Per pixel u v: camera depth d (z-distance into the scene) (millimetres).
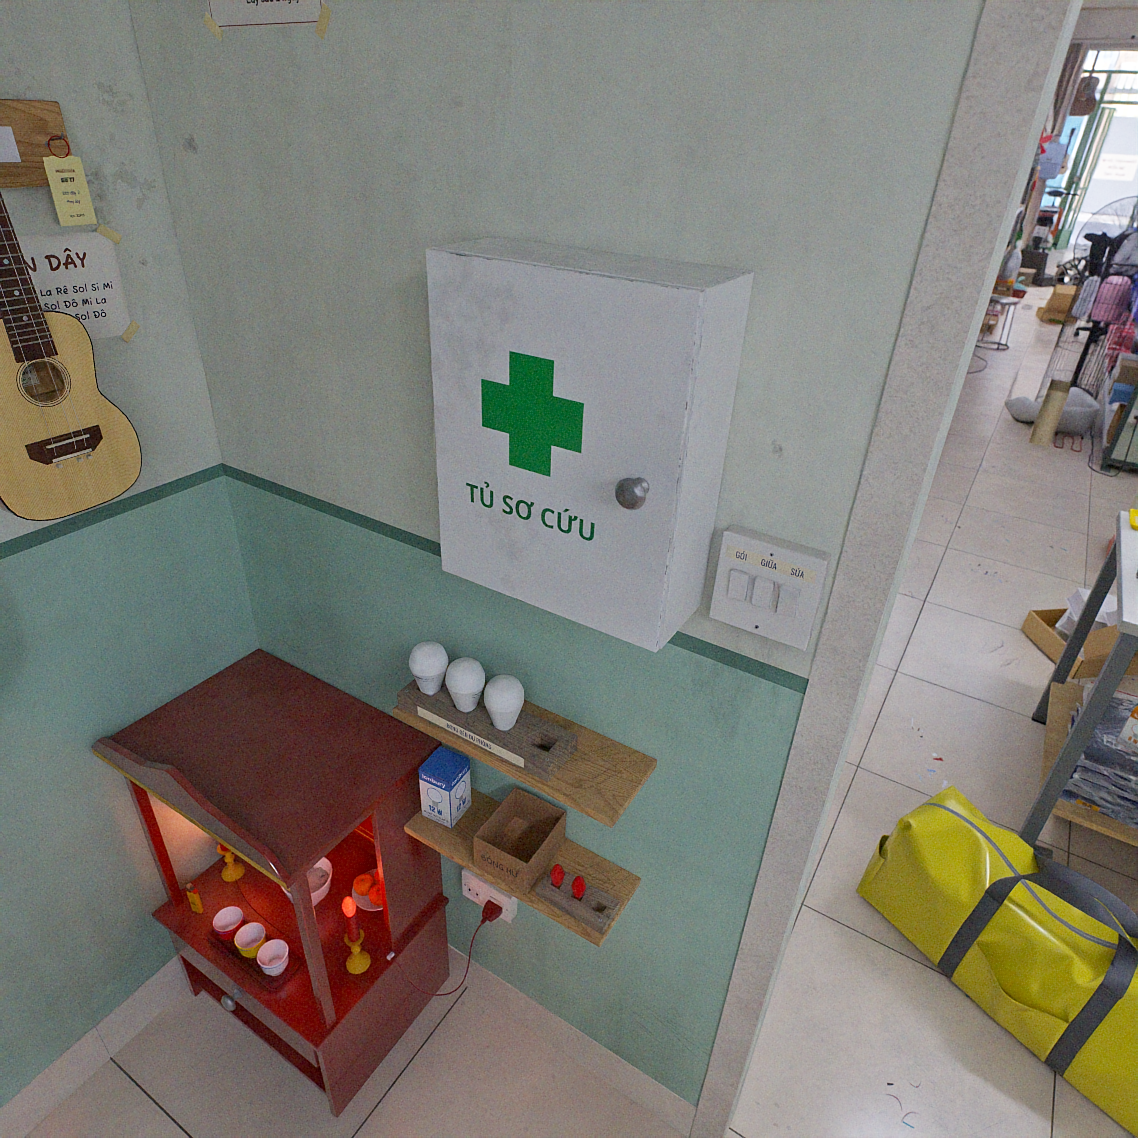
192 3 1005
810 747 975
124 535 1300
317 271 1087
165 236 1207
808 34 662
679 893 1240
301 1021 1419
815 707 945
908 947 1925
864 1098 1621
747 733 1024
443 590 1235
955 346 699
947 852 1814
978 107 619
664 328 704
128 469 1158
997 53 599
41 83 1010
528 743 1111
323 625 1469
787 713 976
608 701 1140
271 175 1057
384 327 1065
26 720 1252
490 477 897
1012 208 660
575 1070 1645
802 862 1065
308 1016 1427
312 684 1536
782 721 985
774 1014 1766
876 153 672
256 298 1180
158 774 1234
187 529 1400
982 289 674
